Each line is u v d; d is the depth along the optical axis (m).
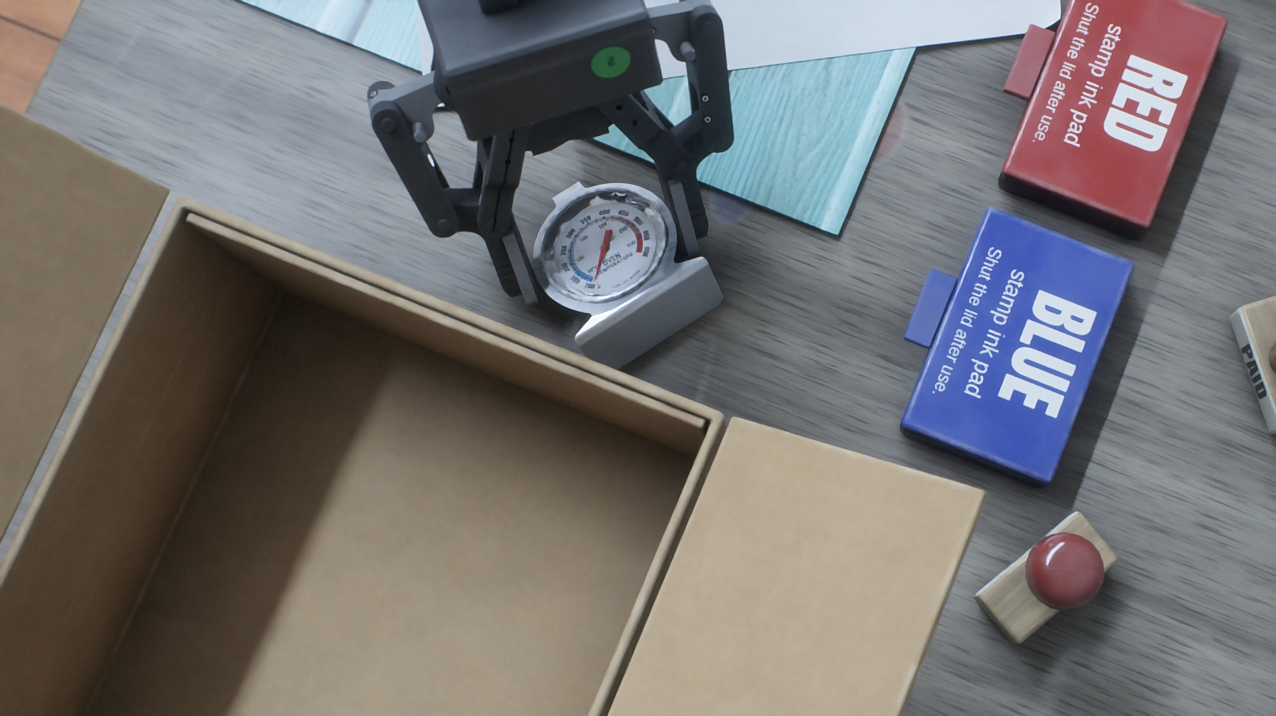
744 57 0.679
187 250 0.569
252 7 0.686
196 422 0.633
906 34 0.681
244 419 0.655
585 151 0.677
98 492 0.575
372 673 0.640
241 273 0.620
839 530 0.503
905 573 0.485
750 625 0.508
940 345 0.643
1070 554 0.579
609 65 0.496
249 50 0.683
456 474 0.652
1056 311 0.645
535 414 0.656
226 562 0.646
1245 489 0.656
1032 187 0.660
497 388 0.657
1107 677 0.644
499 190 0.609
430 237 0.671
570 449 0.654
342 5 0.683
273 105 0.680
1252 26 0.686
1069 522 0.631
